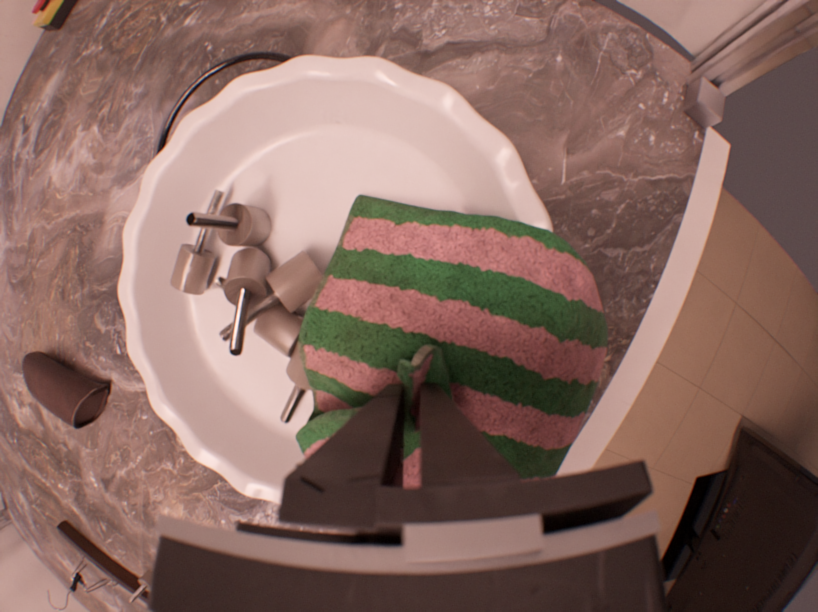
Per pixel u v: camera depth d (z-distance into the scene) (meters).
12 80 0.280
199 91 0.257
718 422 0.914
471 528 0.054
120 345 0.296
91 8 0.262
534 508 0.055
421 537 0.053
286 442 0.244
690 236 0.227
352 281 0.193
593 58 0.217
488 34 0.225
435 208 0.221
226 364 0.251
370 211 0.210
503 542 0.051
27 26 0.231
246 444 0.231
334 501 0.063
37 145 0.293
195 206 0.231
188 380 0.234
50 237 0.300
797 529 0.388
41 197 0.298
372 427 0.100
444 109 0.171
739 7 0.108
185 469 0.303
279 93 0.188
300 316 0.225
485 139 0.170
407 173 0.220
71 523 0.375
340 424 0.183
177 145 0.191
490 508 0.056
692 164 0.216
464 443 0.084
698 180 0.220
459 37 0.228
